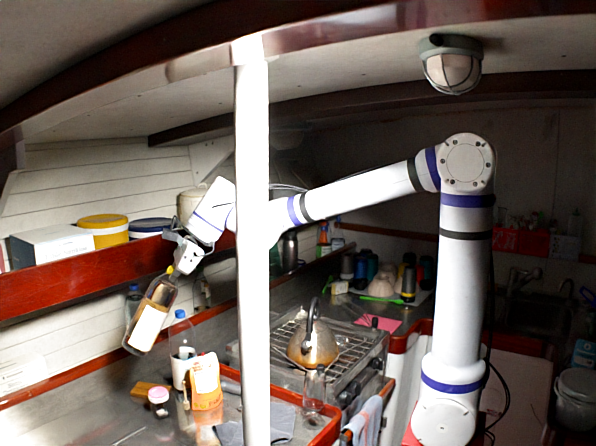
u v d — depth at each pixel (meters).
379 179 1.086
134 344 1.152
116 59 0.580
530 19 0.546
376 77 1.118
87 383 1.335
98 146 1.695
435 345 0.946
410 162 1.052
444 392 0.909
